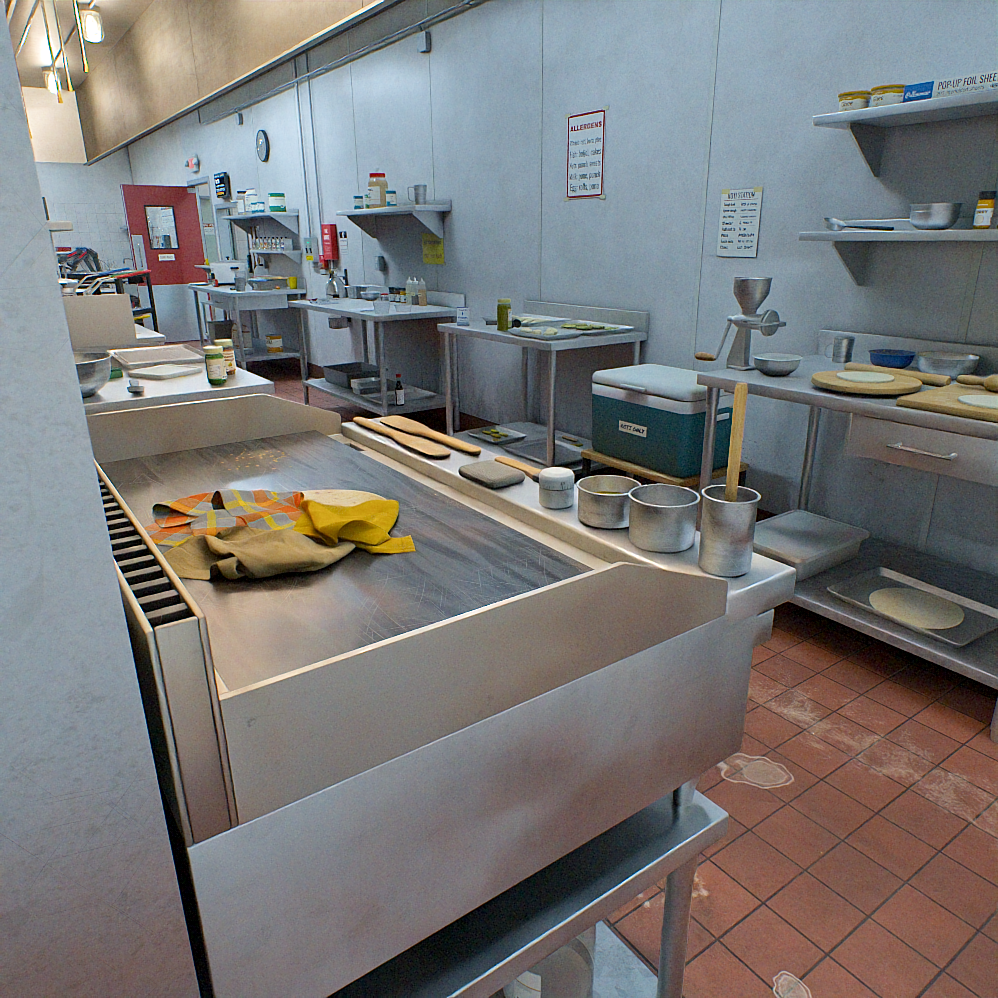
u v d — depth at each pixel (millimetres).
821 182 2963
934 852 1748
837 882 1669
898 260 2783
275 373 8105
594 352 4234
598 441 3514
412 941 794
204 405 1693
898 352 2787
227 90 3324
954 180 2579
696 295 3570
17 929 523
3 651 471
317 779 665
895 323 2838
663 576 877
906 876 1683
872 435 2216
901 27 2618
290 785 650
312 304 5718
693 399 3039
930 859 1728
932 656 2216
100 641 504
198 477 1496
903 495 2945
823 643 2646
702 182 3415
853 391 2269
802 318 3147
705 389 3072
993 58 2417
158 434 1653
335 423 1891
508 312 3913
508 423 5071
